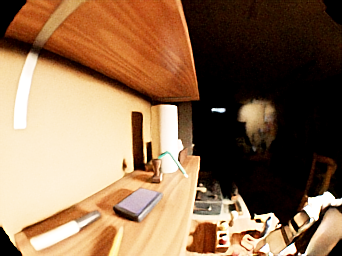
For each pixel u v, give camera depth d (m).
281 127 3.498
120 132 0.306
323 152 1.206
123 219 0.138
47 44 0.069
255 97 3.971
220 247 0.312
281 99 3.469
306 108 1.914
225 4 0.636
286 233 0.133
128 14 0.082
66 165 0.144
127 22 0.095
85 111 0.191
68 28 0.067
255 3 0.493
